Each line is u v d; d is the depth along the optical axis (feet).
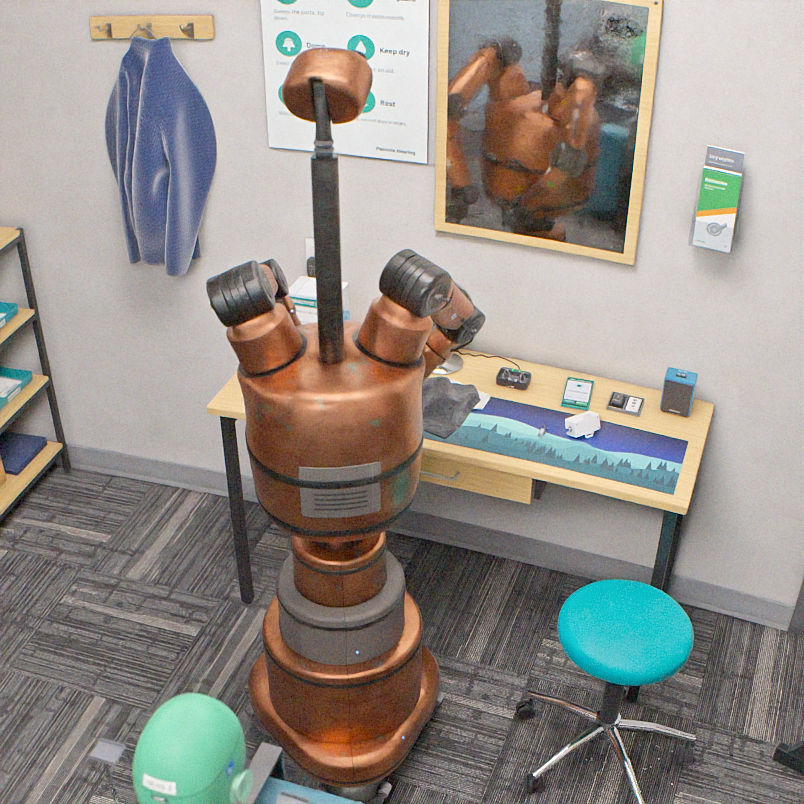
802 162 7.947
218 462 12.716
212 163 9.761
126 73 9.048
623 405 9.889
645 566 11.726
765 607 11.511
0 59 9.454
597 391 10.048
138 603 11.920
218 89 9.164
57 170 10.329
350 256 10.151
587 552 11.866
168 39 8.787
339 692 9.087
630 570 11.827
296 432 7.256
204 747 5.145
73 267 11.232
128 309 11.453
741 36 7.332
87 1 8.752
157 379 12.073
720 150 7.995
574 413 9.811
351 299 10.520
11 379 12.277
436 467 9.694
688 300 9.308
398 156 9.151
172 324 11.432
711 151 8.030
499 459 9.362
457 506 12.036
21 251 11.056
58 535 12.671
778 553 10.966
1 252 10.712
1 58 9.443
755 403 9.826
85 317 11.710
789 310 9.001
